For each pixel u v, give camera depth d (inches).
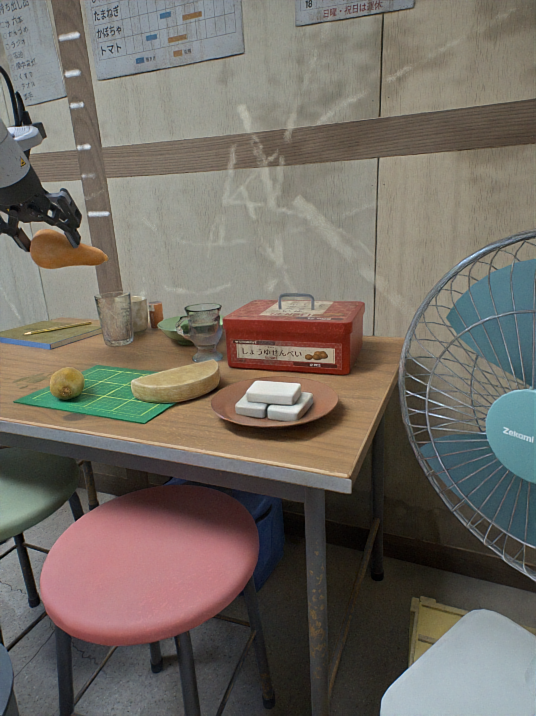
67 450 28.14
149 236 45.86
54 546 26.56
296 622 39.77
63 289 51.83
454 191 35.08
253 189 40.66
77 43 42.79
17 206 29.40
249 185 40.69
